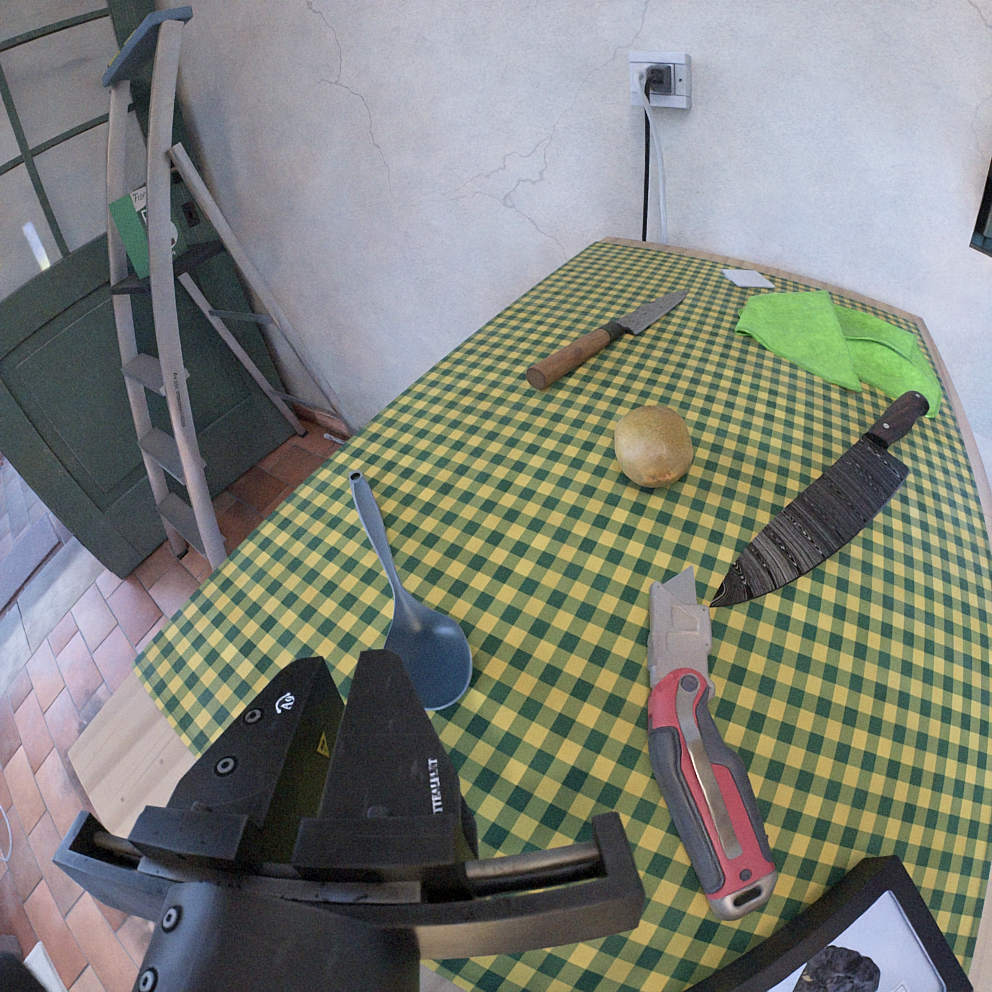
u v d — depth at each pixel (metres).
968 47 0.164
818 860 0.118
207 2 0.560
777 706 0.171
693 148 0.496
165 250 0.697
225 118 0.843
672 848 0.138
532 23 0.452
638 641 0.206
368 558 0.259
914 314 0.451
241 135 0.868
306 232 1.024
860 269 0.469
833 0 0.230
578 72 0.488
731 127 0.443
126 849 0.071
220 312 1.136
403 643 0.214
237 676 0.211
